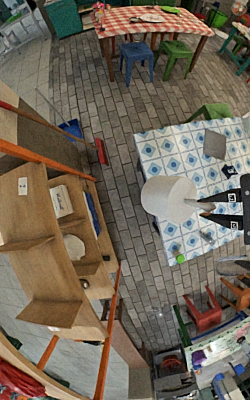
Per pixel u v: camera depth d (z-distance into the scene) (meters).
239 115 1.447
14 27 1.706
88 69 1.495
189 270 1.369
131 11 0.761
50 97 1.482
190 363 0.588
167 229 0.664
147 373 0.790
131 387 0.559
